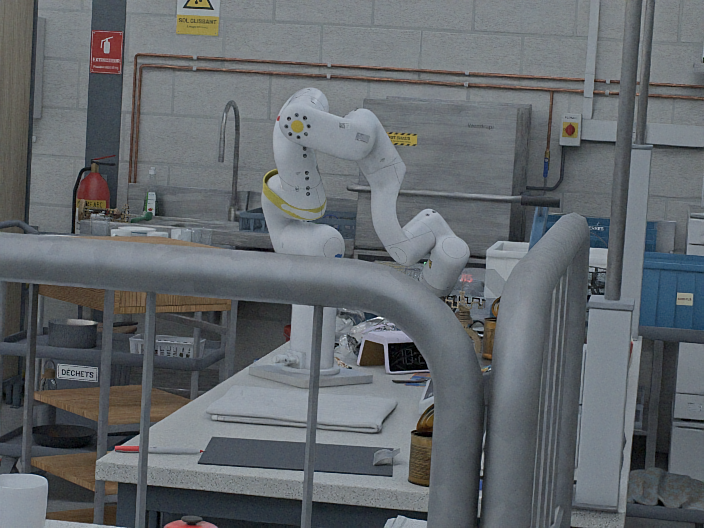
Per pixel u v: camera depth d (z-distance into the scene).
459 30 8.082
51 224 8.475
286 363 3.841
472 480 0.783
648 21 4.830
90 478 5.733
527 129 7.900
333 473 2.962
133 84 8.333
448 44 8.094
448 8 8.081
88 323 6.724
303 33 8.200
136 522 0.817
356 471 2.974
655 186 7.992
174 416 3.376
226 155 8.307
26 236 0.813
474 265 7.389
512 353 0.778
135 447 3.028
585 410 2.819
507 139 7.329
